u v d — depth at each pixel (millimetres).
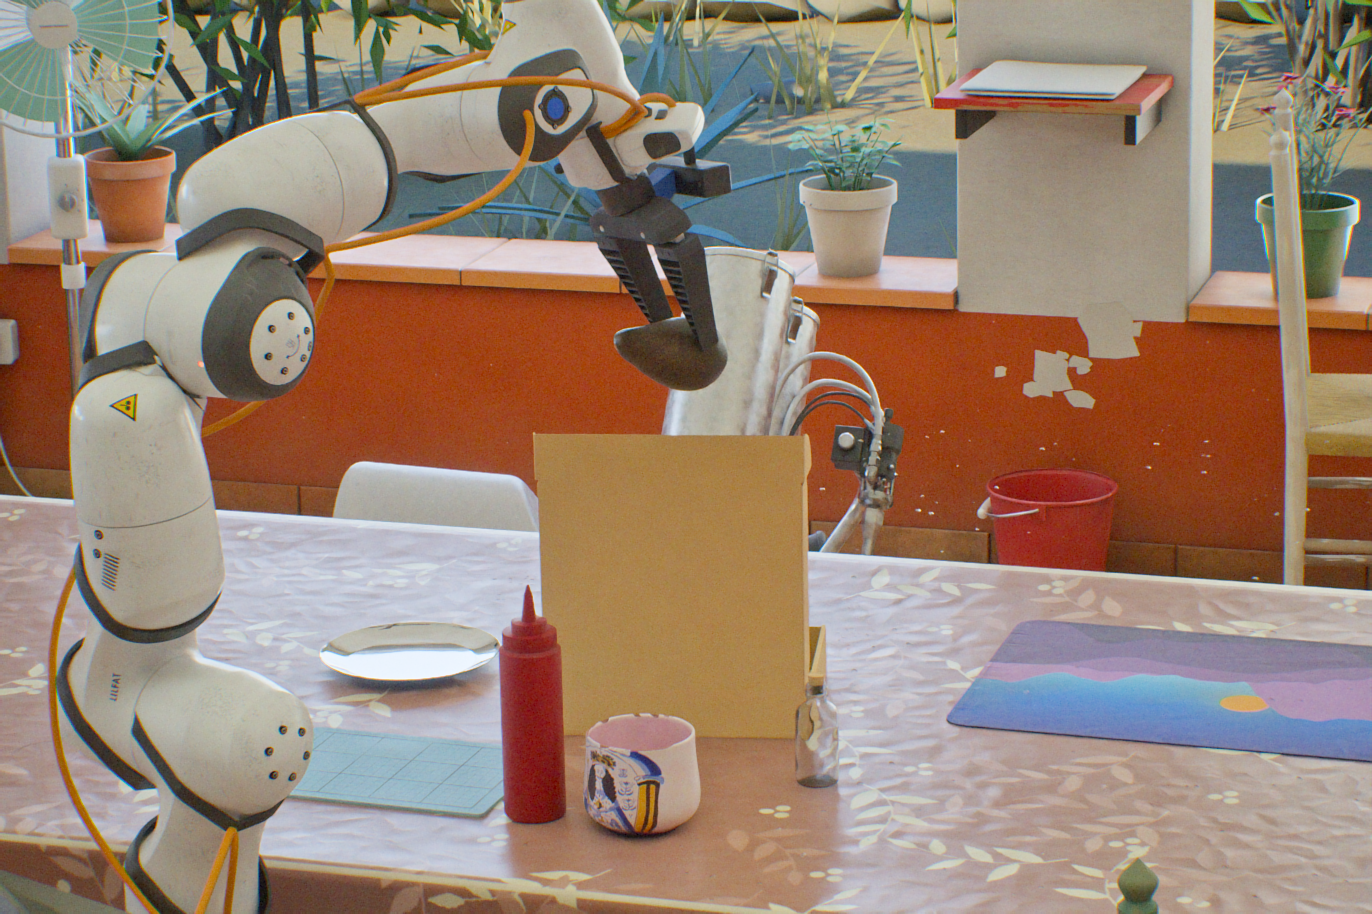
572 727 3514
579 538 3463
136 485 2950
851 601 3896
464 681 3675
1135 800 3319
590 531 3460
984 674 3657
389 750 3478
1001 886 3129
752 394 5314
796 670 3476
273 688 3011
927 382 6476
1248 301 6285
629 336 3372
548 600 3483
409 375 6772
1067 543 6223
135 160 6946
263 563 4074
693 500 3441
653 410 6645
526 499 5284
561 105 3233
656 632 3480
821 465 6575
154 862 3056
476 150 3247
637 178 3342
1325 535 6330
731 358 5314
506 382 6717
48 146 7075
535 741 3272
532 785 3283
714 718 3497
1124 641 3746
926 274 6538
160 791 3039
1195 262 6342
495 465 6766
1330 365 6253
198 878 3056
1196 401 6339
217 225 2985
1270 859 3176
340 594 3960
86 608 3932
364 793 3369
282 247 3017
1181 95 6213
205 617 3043
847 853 3211
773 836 3253
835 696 3608
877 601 3893
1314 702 3556
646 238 3337
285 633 3835
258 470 6915
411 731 3537
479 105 3224
